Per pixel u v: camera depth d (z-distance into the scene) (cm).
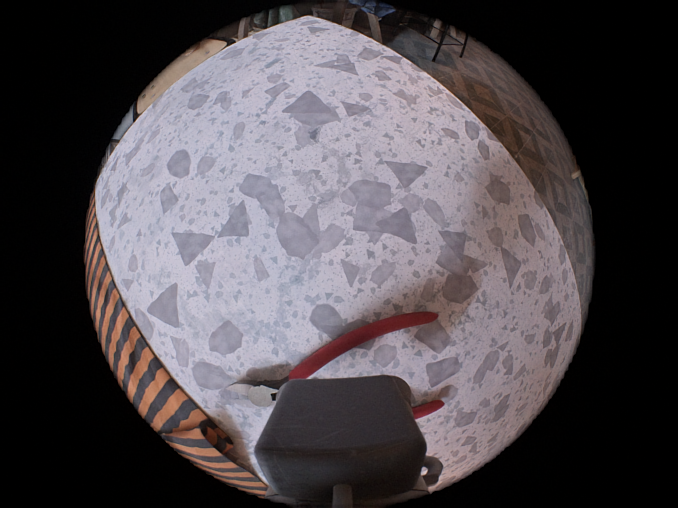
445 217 16.7
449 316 15.8
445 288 16.1
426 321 14.7
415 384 15.1
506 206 17.2
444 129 17.8
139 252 15.2
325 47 18.6
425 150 17.4
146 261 15.2
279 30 19.1
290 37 18.8
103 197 15.5
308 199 16.4
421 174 17.0
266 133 16.9
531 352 15.7
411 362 15.3
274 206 16.2
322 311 15.5
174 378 14.1
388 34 112.3
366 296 15.7
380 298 15.8
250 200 16.2
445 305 15.9
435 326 15.7
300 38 18.8
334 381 6.0
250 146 16.7
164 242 15.4
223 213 15.9
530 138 107.2
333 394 5.2
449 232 16.6
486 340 15.7
